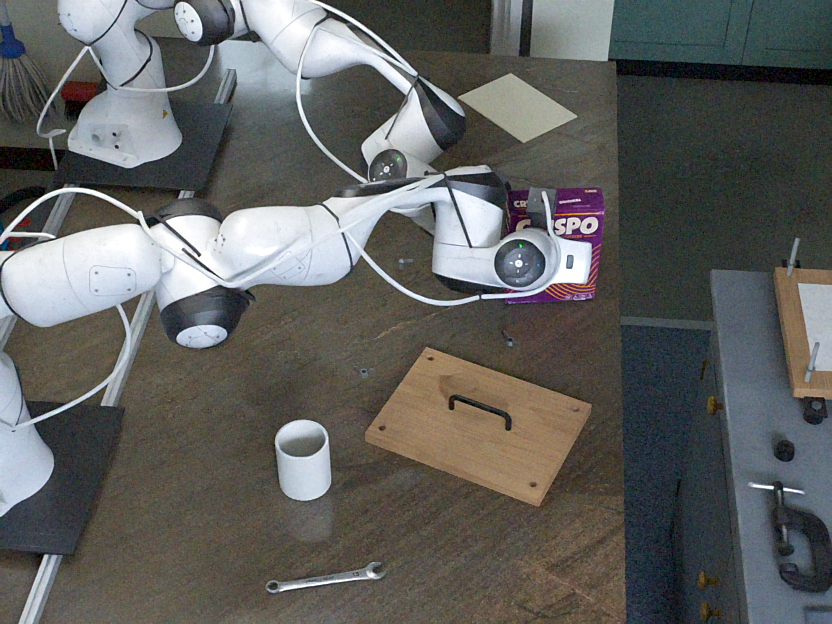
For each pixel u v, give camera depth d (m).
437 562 1.958
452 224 1.902
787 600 1.881
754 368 2.218
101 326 2.321
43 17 3.501
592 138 2.745
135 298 2.374
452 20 4.478
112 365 2.251
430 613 1.893
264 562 1.956
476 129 2.764
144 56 2.494
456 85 2.884
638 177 3.847
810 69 4.172
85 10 2.356
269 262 1.770
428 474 2.081
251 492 2.052
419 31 4.424
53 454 2.070
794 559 1.933
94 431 2.106
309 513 2.023
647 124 4.042
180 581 1.930
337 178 2.638
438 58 2.963
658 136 3.997
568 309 2.363
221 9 2.152
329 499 2.043
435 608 1.899
